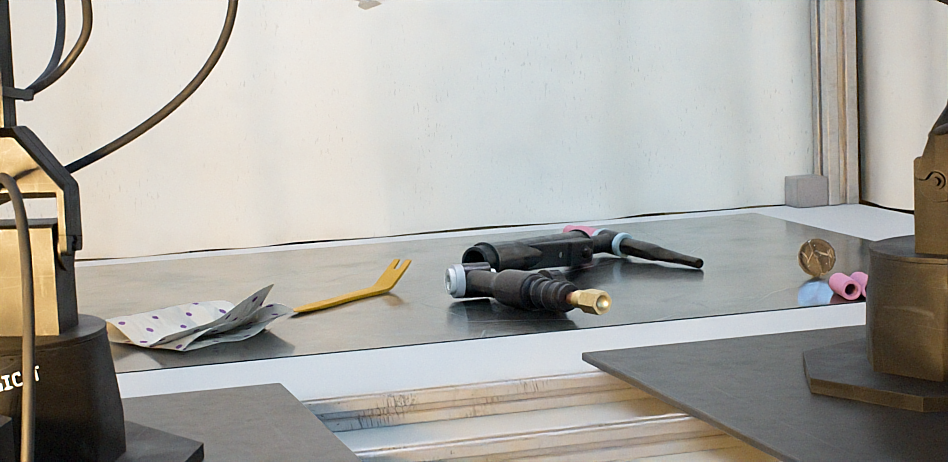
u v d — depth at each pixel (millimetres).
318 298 1784
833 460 1015
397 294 1788
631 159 2306
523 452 1125
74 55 1052
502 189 2267
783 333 1377
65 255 1023
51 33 2102
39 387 990
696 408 1151
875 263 1193
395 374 1424
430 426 1251
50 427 995
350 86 2188
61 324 1021
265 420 1168
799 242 2016
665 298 1702
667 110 2312
